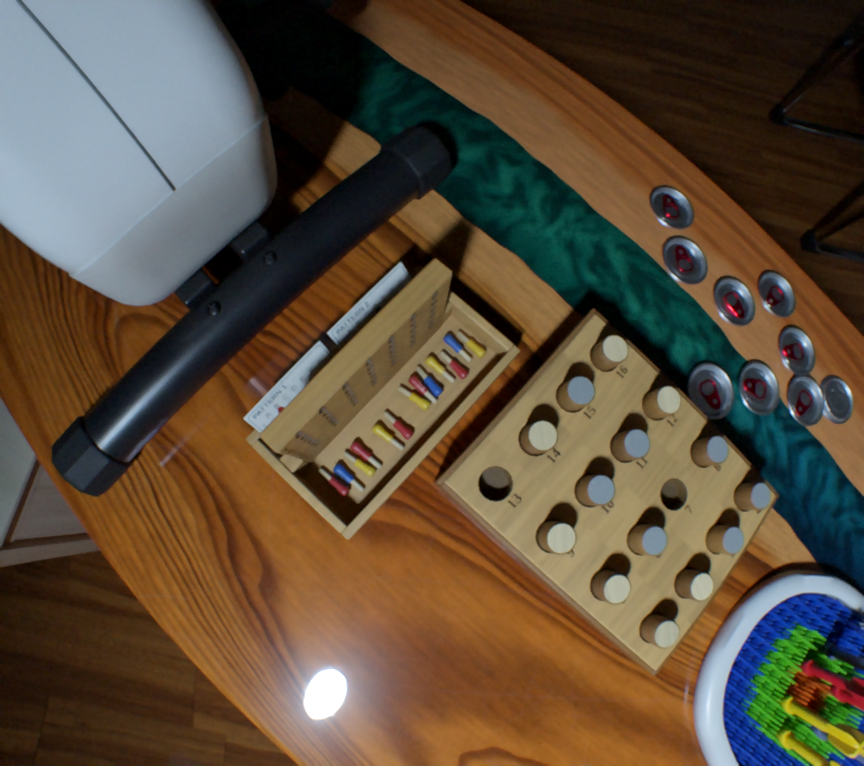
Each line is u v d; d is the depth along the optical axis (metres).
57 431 0.409
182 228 0.276
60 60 0.167
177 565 0.389
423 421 0.421
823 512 0.420
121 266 0.253
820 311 0.474
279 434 0.300
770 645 0.368
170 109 0.207
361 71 0.518
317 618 0.385
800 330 0.458
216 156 0.247
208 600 0.383
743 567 0.405
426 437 0.418
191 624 0.377
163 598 0.381
